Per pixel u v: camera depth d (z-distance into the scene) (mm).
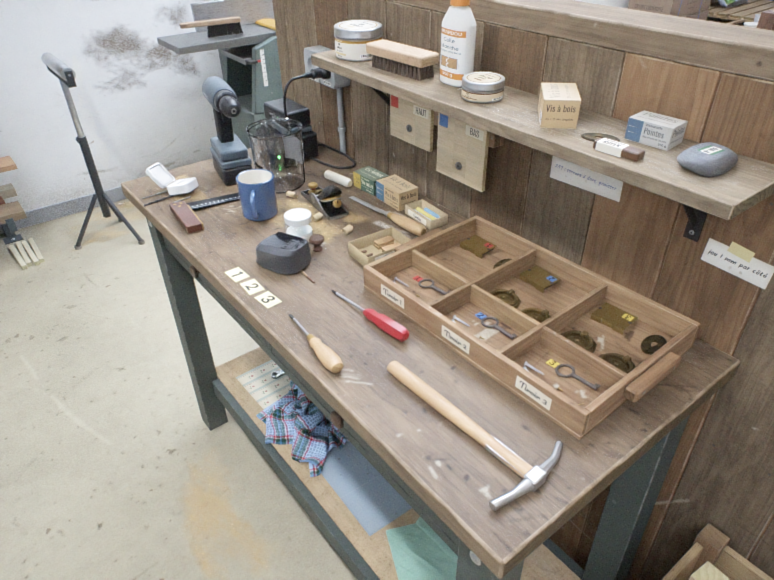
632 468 1091
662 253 1013
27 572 1588
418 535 1430
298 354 972
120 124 3177
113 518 1712
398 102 1354
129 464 1864
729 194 755
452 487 760
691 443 1113
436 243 1188
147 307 2530
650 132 878
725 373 925
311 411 1682
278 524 1686
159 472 1838
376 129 1530
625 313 1015
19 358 2277
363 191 1459
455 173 1289
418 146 1355
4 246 2955
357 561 1382
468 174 1258
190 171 1567
